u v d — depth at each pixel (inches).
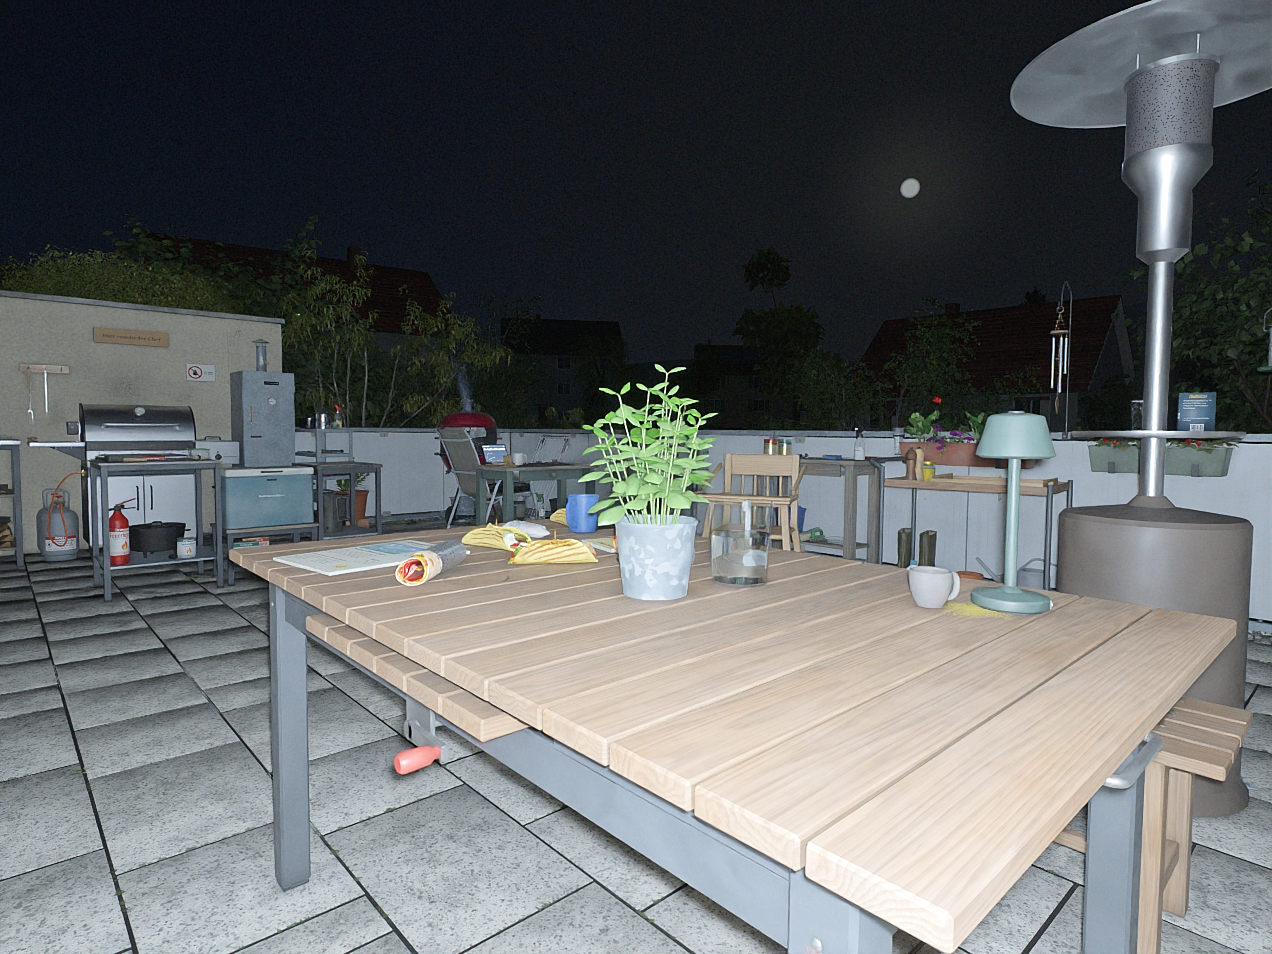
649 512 254.70
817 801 20.44
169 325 243.65
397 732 93.62
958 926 15.88
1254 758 87.52
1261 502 139.09
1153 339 80.47
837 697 28.45
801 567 55.57
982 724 26.53
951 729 25.46
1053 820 20.06
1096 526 78.79
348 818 72.48
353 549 60.82
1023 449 40.96
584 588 47.65
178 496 226.69
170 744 89.13
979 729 25.48
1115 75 86.09
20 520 200.36
